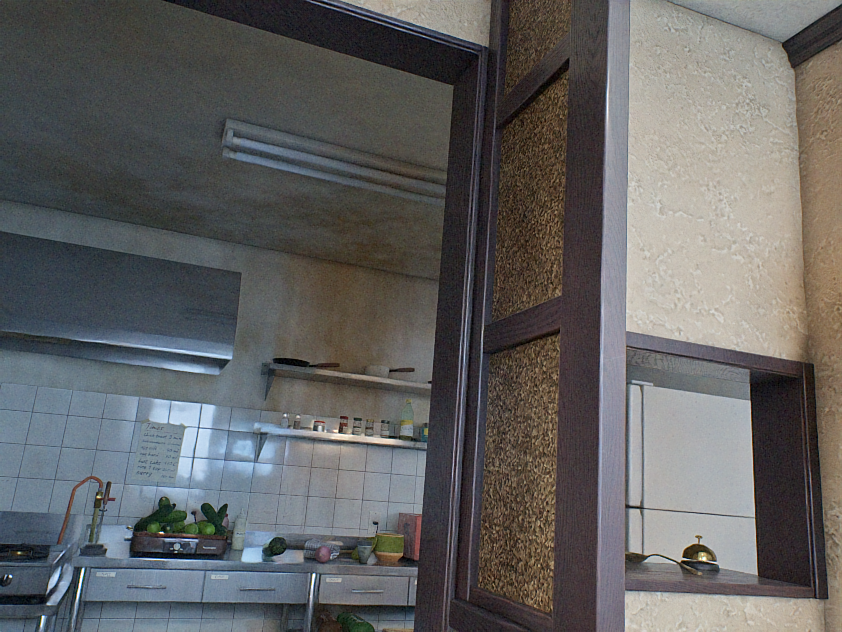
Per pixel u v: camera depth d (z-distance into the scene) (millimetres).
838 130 1593
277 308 3921
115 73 2302
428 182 2787
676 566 1639
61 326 2949
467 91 1436
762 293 1560
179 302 3166
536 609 962
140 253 3717
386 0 1358
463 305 1286
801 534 1484
